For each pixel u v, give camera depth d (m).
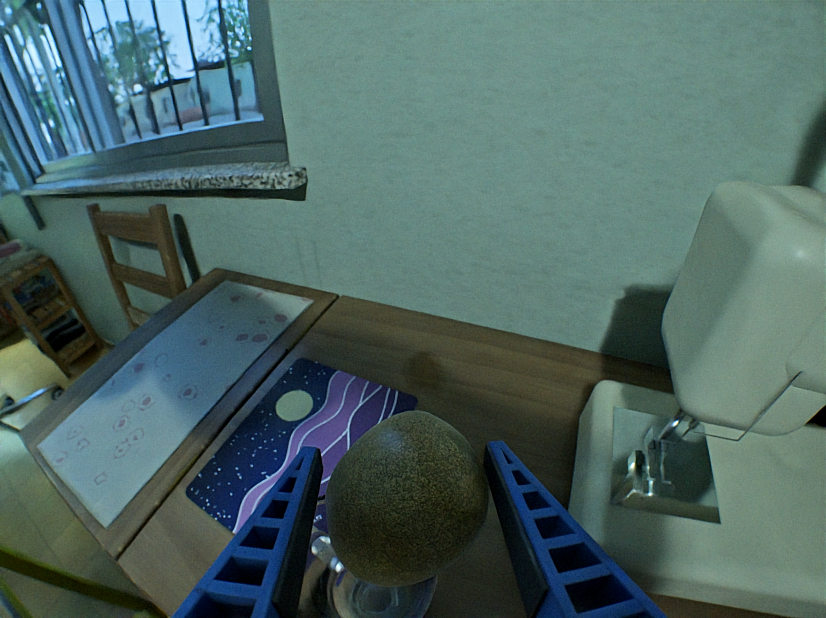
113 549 0.226
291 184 0.431
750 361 0.107
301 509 0.070
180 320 0.494
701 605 0.180
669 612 0.183
